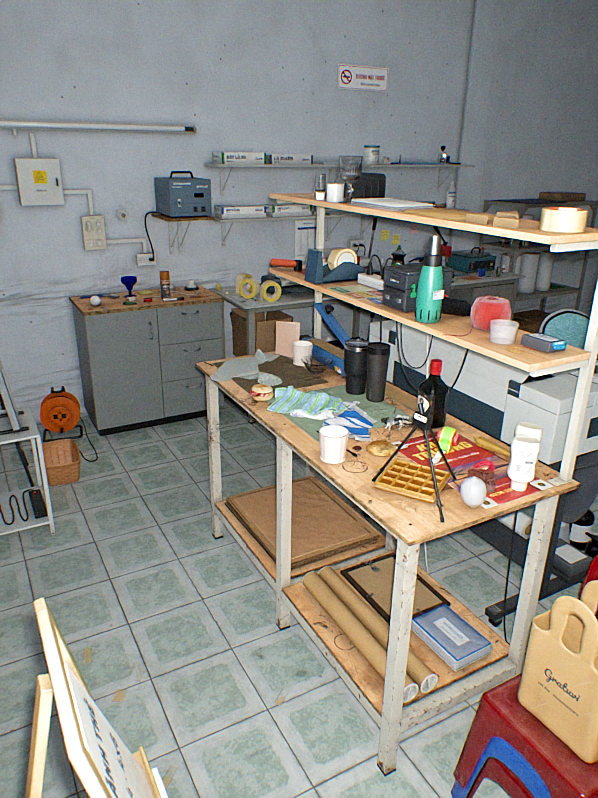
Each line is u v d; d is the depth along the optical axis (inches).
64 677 27.72
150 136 149.05
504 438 86.74
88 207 147.73
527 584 73.47
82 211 147.39
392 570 93.11
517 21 188.20
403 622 63.21
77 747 24.42
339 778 71.06
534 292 211.18
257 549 98.16
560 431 79.53
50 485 130.24
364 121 174.89
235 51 151.86
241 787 69.89
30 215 142.36
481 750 61.39
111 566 106.18
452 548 112.42
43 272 147.78
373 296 84.10
